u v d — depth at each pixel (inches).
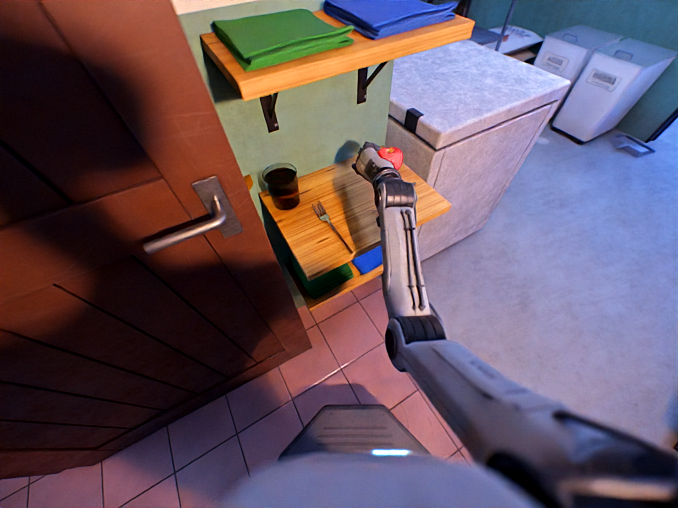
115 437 39.01
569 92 87.01
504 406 9.29
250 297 29.24
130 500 39.62
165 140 14.62
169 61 12.40
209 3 18.11
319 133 29.47
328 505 4.65
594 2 82.83
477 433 9.39
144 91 12.74
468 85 39.52
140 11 10.90
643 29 76.87
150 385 33.14
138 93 12.69
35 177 13.36
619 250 62.75
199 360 34.50
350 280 41.04
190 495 39.77
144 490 40.23
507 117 37.44
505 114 36.68
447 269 60.97
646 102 82.35
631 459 6.22
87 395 28.43
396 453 8.49
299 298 53.71
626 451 6.74
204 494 39.80
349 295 57.85
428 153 35.76
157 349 28.49
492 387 10.48
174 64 12.56
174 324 26.84
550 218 68.91
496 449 8.48
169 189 16.66
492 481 5.01
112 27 10.86
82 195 14.90
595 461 6.56
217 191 18.11
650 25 75.50
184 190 17.14
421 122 34.73
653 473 5.86
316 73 16.04
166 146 14.85
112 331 23.46
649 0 73.84
